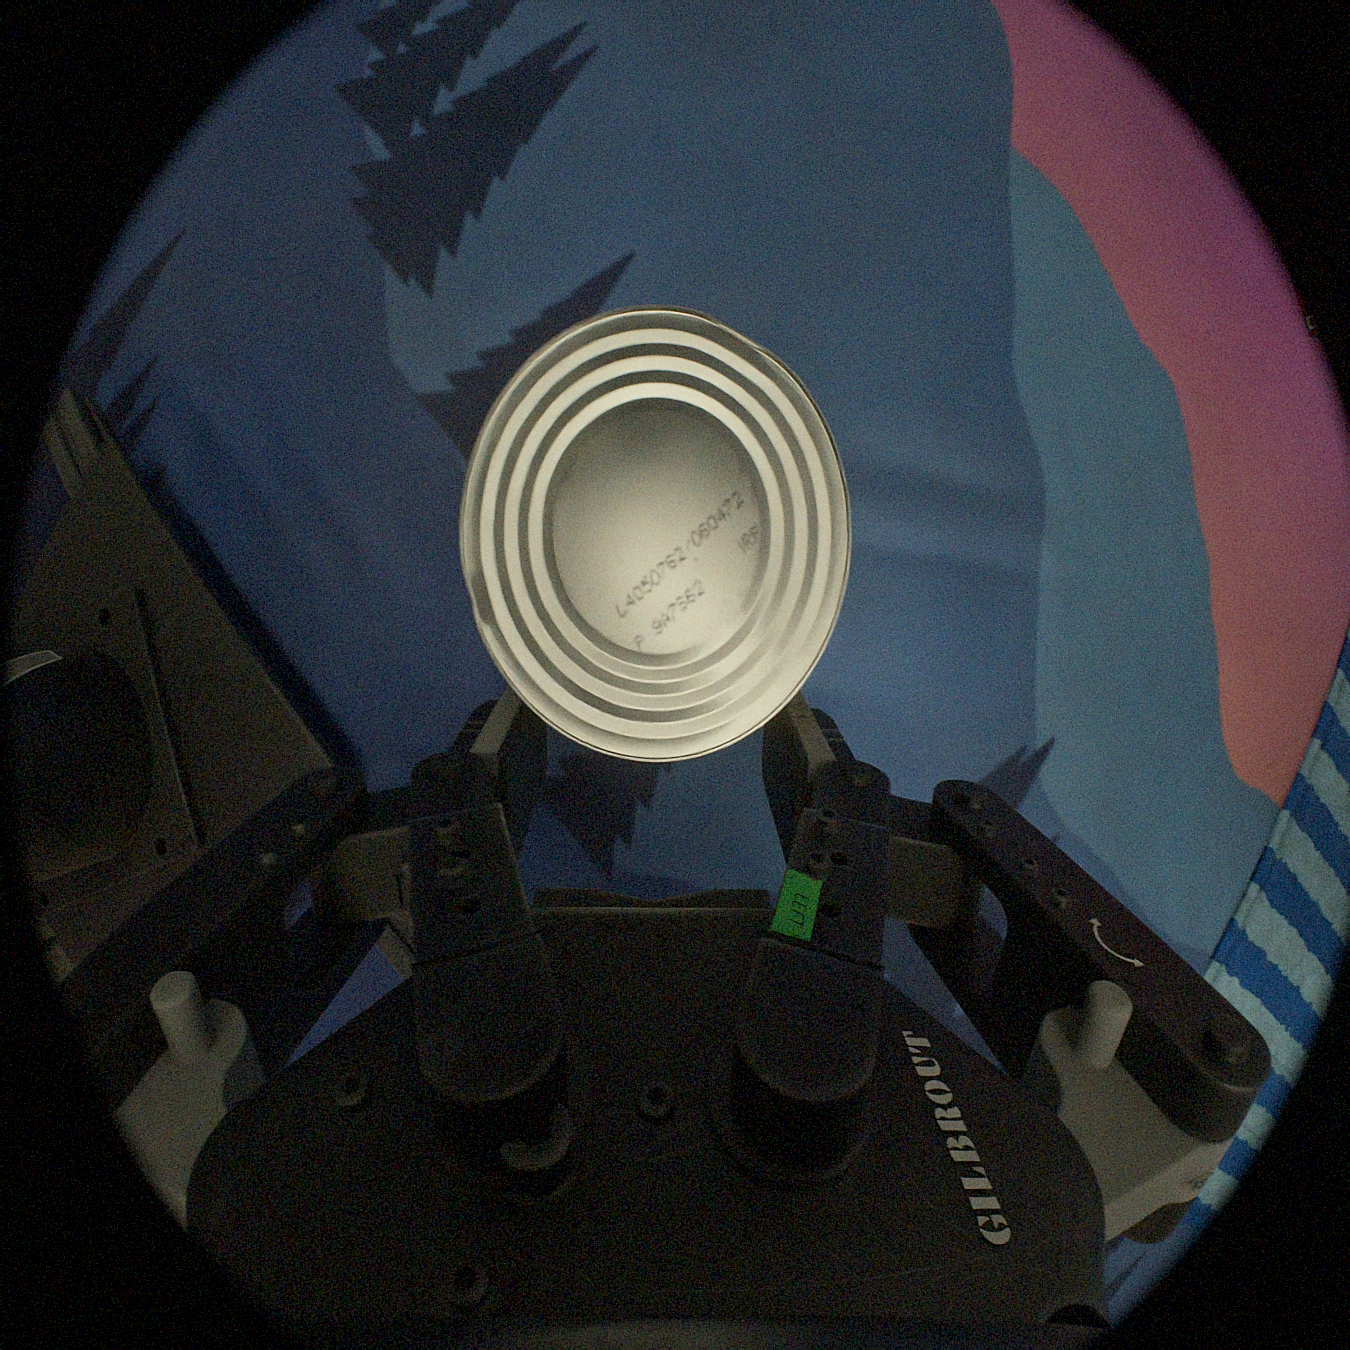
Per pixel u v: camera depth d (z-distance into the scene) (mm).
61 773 141
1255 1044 54
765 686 116
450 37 209
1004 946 83
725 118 214
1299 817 225
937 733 220
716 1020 61
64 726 144
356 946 93
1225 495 223
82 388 206
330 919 93
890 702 219
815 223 216
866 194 216
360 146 209
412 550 212
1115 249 220
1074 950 70
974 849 89
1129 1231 60
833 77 215
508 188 211
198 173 206
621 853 217
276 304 209
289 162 208
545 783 215
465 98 210
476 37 210
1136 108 220
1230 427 223
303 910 213
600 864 216
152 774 179
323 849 84
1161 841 224
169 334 207
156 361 207
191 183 206
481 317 212
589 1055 57
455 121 210
